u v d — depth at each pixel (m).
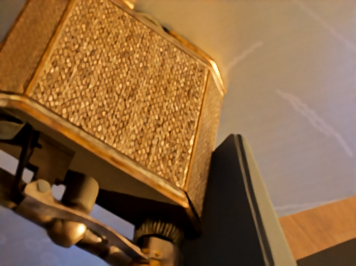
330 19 0.128
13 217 0.188
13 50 0.111
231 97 0.146
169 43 0.133
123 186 0.110
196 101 0.128
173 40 0.134
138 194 0.111
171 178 0.113
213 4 0.130
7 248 0.199
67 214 0.099
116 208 0.114
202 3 0.130
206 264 0.119
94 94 0.113
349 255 0.233
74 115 0.107
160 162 0.113
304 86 0.140
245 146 0.124
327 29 0.130
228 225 0.117
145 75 0.123
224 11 0.131
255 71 0.140
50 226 0.102
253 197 0.115
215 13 0.131
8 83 0.105
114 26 0.125
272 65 0.138
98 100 0.112
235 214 0.116
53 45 0.113
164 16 0.134
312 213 1.463
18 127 0.100
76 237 0.102
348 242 0.237
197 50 0.136
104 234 0.103
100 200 0.113
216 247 0.118
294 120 0.147
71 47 0.115
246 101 0.146
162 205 0.112
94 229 0.102
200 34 0.135
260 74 0.140
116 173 0.108
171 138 0.118
